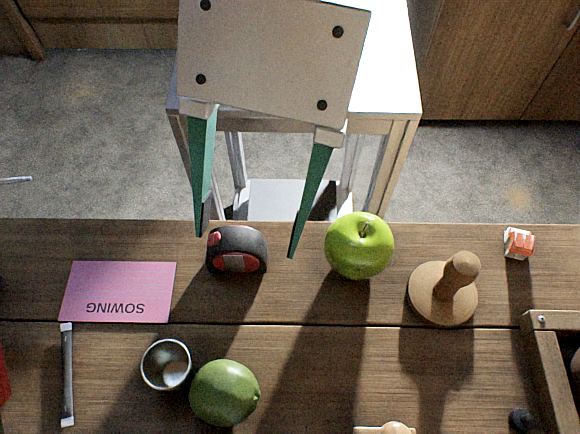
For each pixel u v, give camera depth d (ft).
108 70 6.545
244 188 4.970
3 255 1.880
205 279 1.822
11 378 1.644
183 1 0.824
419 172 5.650
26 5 5.952
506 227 1.925
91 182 5.614
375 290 1.795
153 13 6.022
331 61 0.837
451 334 1.709
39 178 5.648
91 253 1.881
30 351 1.690
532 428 1.552
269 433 1.548
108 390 1.621
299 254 1.872
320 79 0.857
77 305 1.766
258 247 1.691
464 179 5.594
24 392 1.620
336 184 4.990
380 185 2.824
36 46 6.459
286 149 5.837
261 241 1.717
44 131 6.009
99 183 5.606
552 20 4.575
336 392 1.612
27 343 1.704
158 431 1.556
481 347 1.685
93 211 5.413
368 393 1.610
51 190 5.561
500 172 5.641
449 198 5.464
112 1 5.880
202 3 0.815
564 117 5.786
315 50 0.832
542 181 5.572
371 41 2.513
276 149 5.838
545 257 1.857
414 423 1.562
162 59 6.645
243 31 0.834
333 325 1.746
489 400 1.596
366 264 1.627
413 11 5.510
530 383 1.622
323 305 1.767
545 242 1.890
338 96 0.868
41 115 6.144
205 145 1.029
